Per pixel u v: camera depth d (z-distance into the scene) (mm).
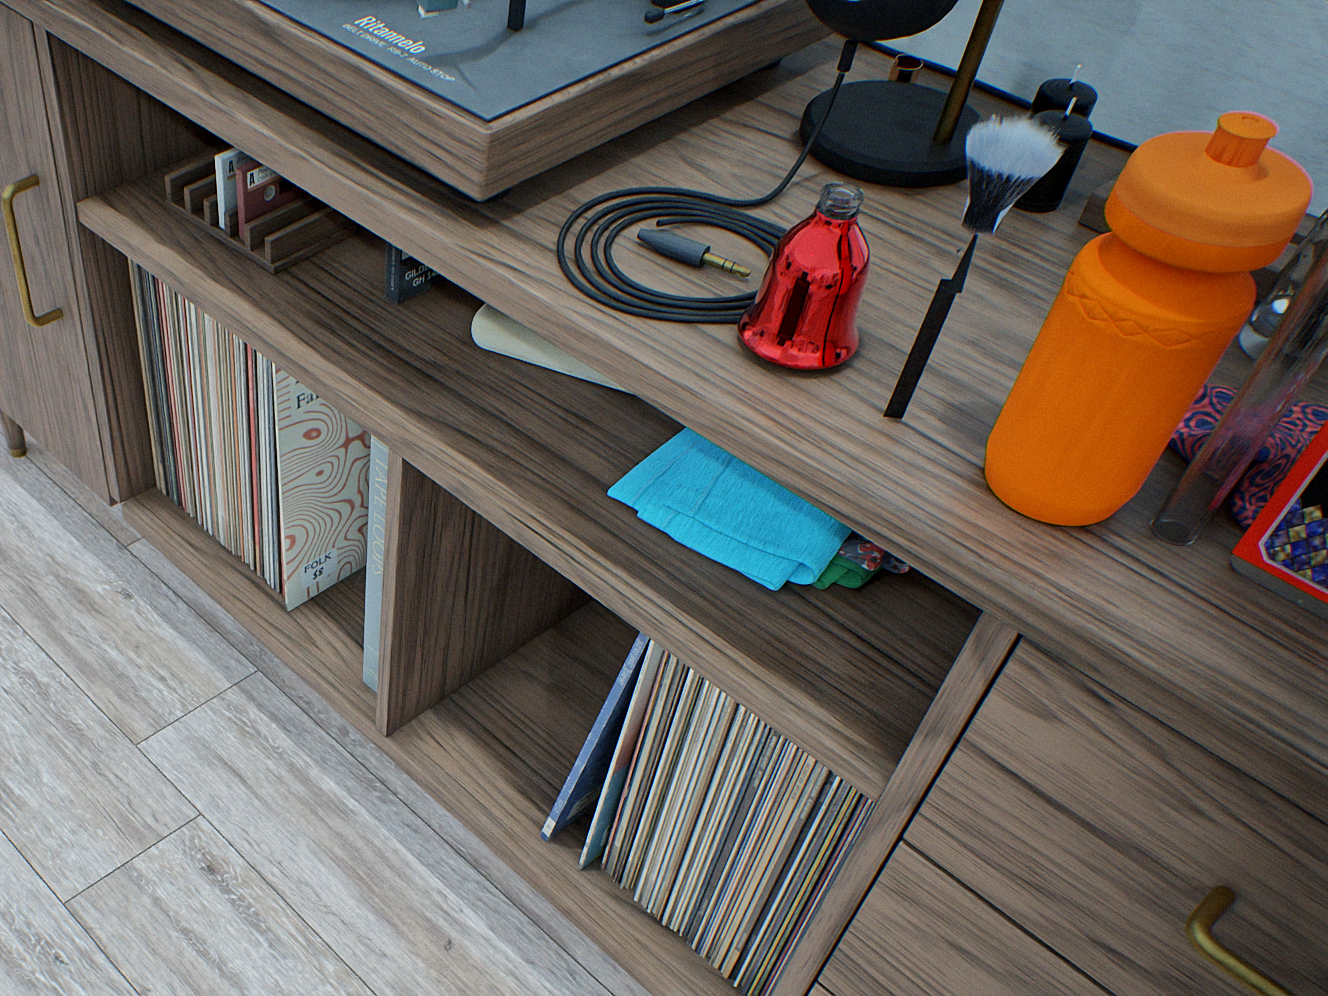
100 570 1677
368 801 1449
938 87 944
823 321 714
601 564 901
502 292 810
